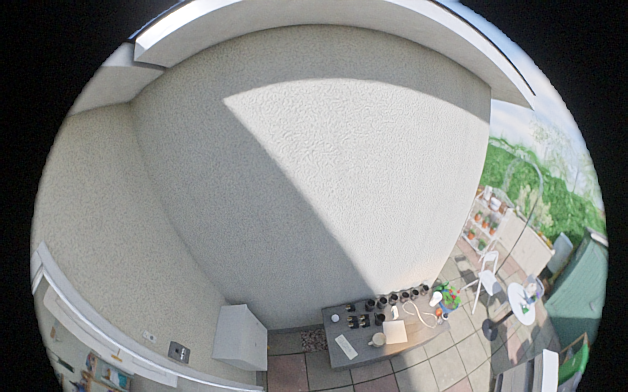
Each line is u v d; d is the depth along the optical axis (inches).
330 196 30.39
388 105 18.72
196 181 23.25
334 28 7.86
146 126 11.95
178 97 11.42
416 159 26.00
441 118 19.19
